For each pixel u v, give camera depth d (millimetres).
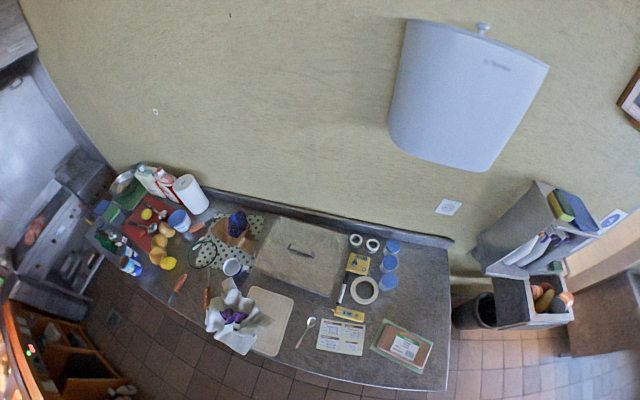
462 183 552
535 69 168
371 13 296
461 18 244
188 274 758
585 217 308
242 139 676
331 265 717
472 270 970
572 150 305
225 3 321
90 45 408
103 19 328
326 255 743
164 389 900
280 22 349
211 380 1016
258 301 698
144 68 494
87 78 554
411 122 338
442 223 729
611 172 257
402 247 841
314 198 836
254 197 967
